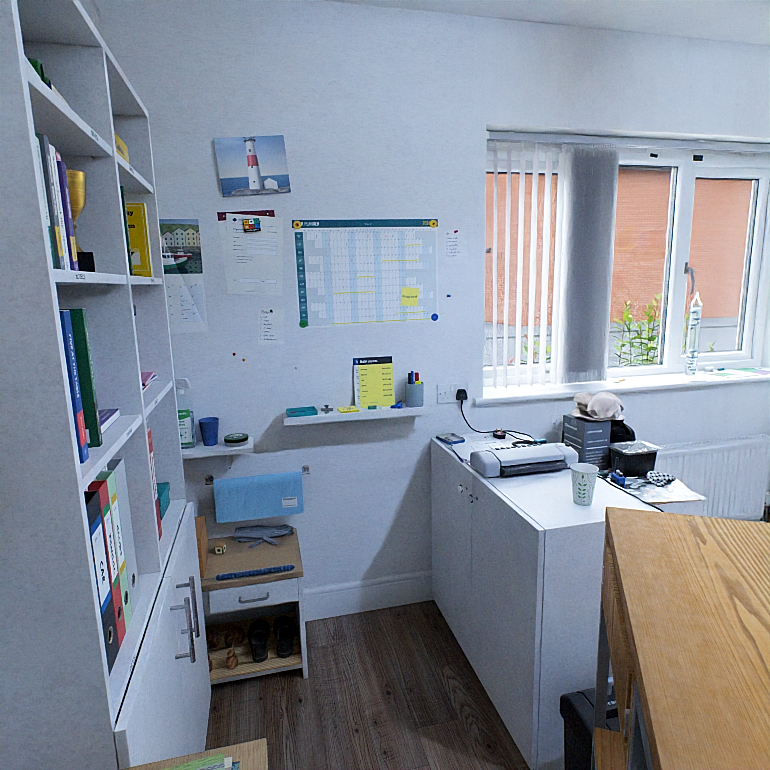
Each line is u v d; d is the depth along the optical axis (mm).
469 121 2094
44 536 738
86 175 1054
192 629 1232
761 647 672
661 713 574
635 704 659
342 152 2000
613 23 2114
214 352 2016
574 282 2395
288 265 2025
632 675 688
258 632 2091
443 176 2107
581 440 2158
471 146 2113
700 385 2547
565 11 2010
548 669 1477
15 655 757
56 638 766
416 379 2162
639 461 2042
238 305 2007
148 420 1584
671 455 2519
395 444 2259
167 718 1107
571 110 2186
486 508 1717
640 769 669
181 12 1796
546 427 2423
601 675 1136
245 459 2116
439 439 2194
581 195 2346
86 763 810
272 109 1916
